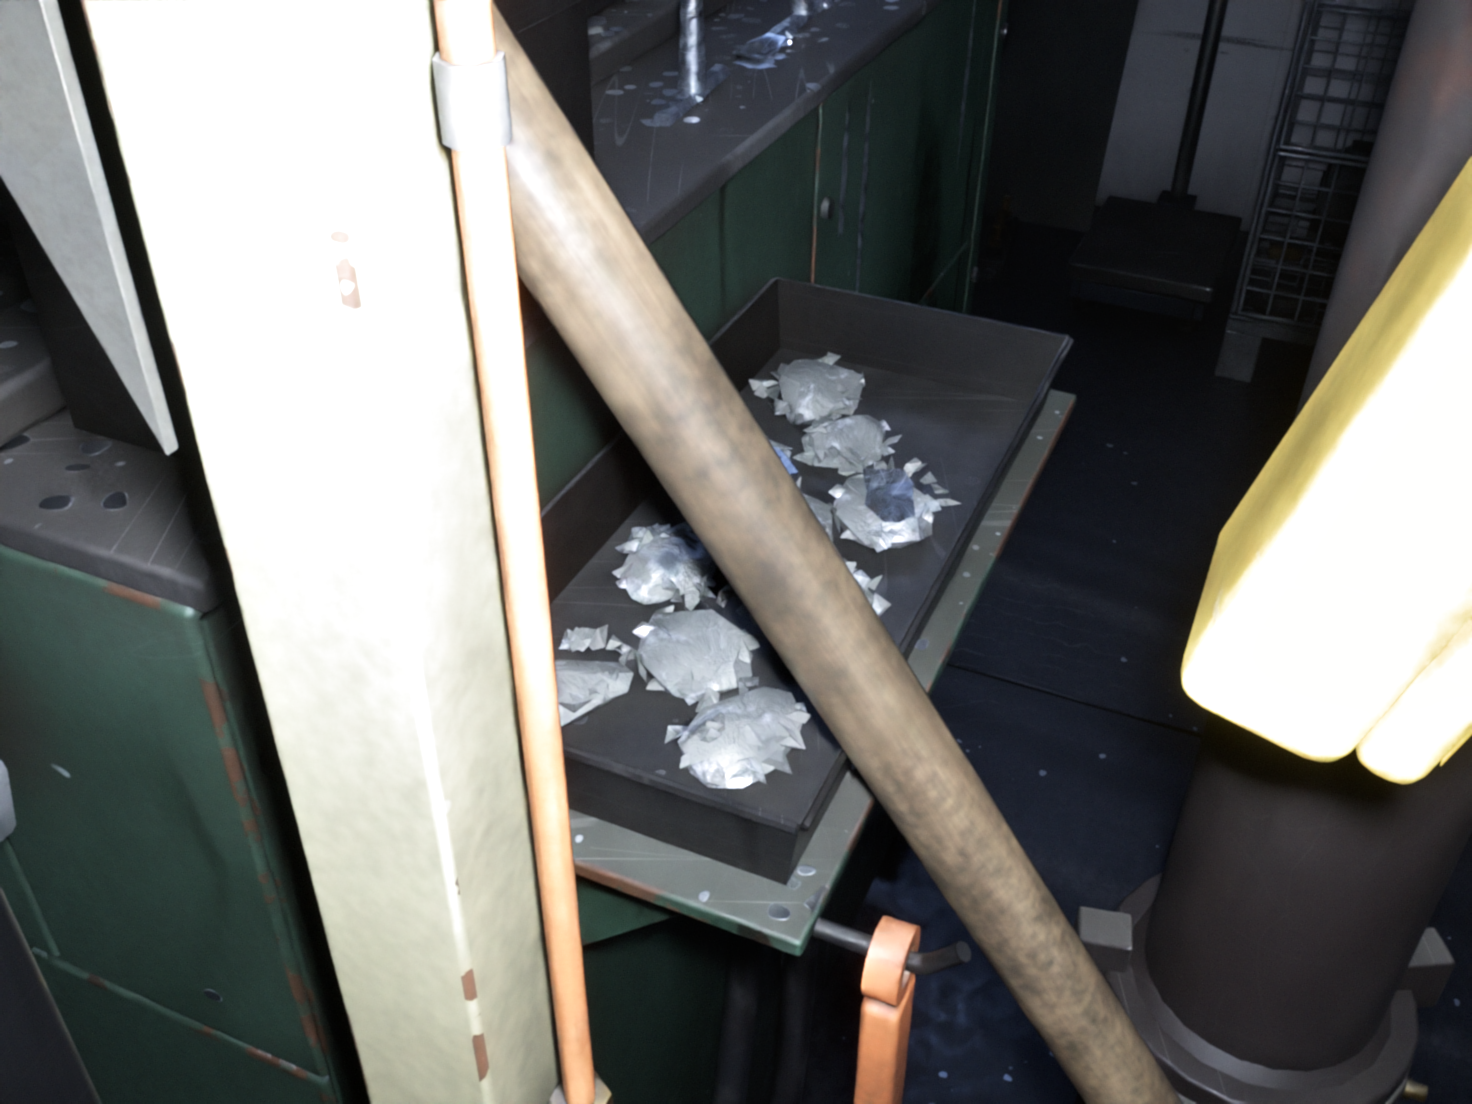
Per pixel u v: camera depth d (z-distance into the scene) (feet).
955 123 3.530
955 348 2.457
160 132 0.662
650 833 1.629
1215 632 0.906
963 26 3.369
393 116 0.665
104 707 1.523
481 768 0.923
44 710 1.584
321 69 0.611
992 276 10.031
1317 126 7.957
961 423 2.384
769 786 1.698
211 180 0.666
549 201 1.180
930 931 5.453
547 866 0.964
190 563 1.348
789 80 2.520
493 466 0.772
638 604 1.979
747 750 1.679
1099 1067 1.764
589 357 1.265
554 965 1.032
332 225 0.651
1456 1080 4.953
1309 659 0.875
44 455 1.499
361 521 0.759
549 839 0.947
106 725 1.543
